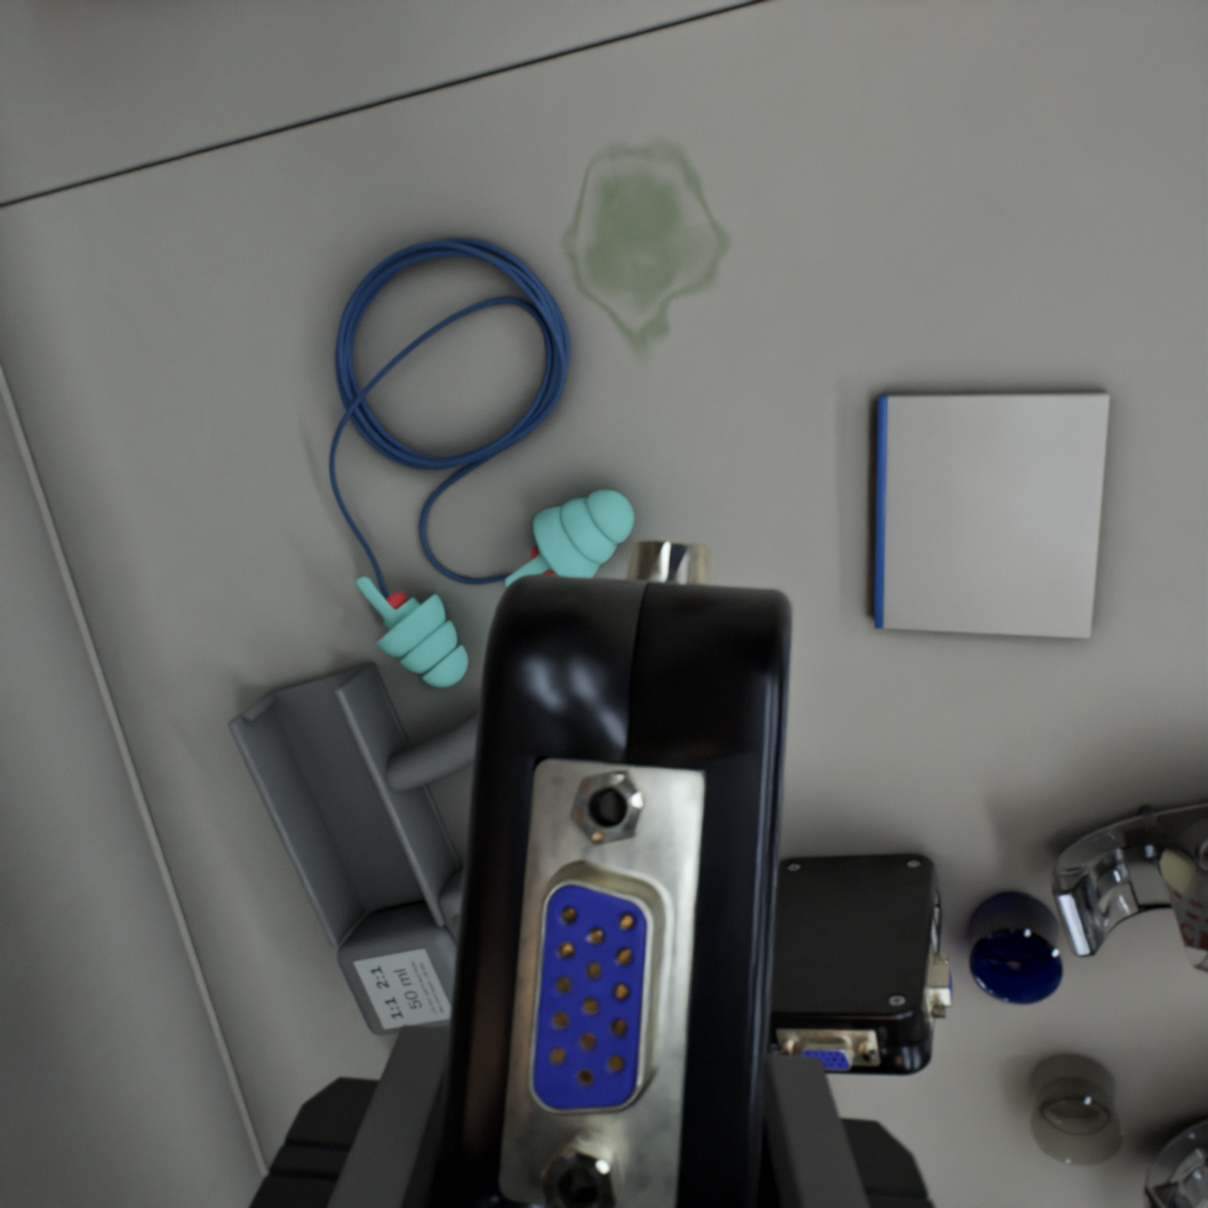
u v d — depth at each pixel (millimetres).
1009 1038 462
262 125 433
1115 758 413
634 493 435
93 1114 518
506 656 89
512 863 87
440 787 505
